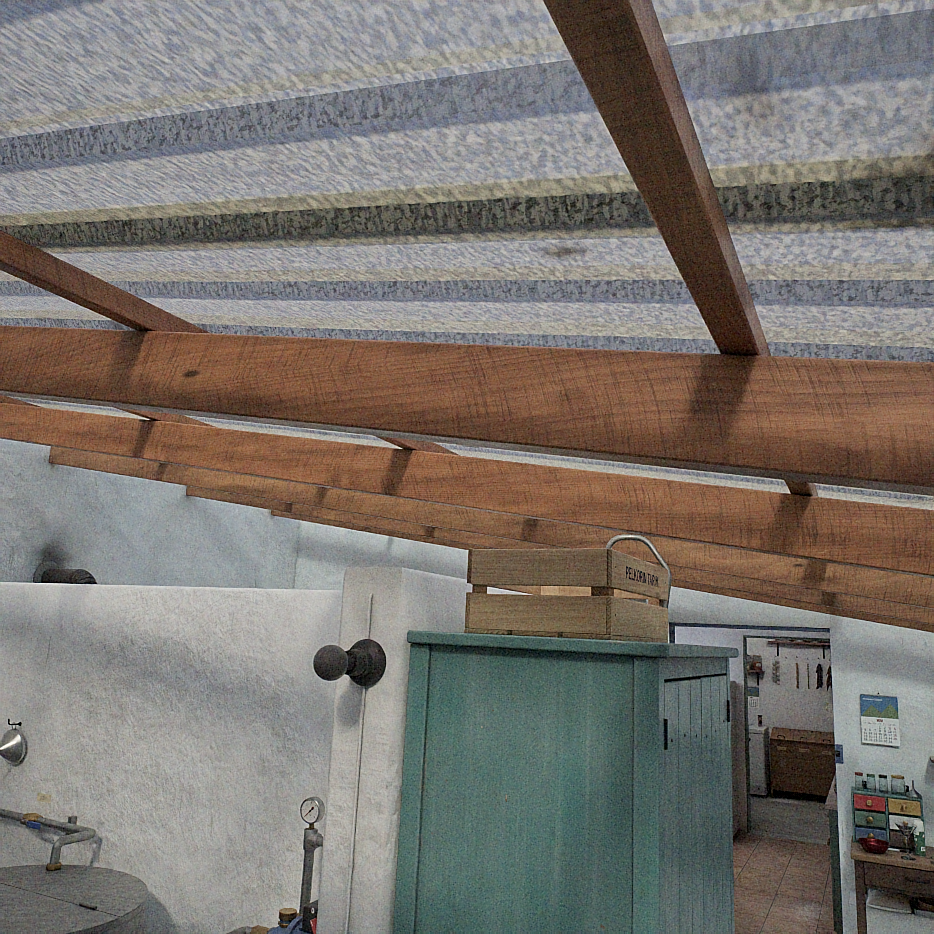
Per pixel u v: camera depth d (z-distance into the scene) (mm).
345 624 1483
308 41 664
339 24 633
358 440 3027
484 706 1349
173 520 5801
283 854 2302
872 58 565
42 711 2856
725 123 665
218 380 1437
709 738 1577
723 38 605
